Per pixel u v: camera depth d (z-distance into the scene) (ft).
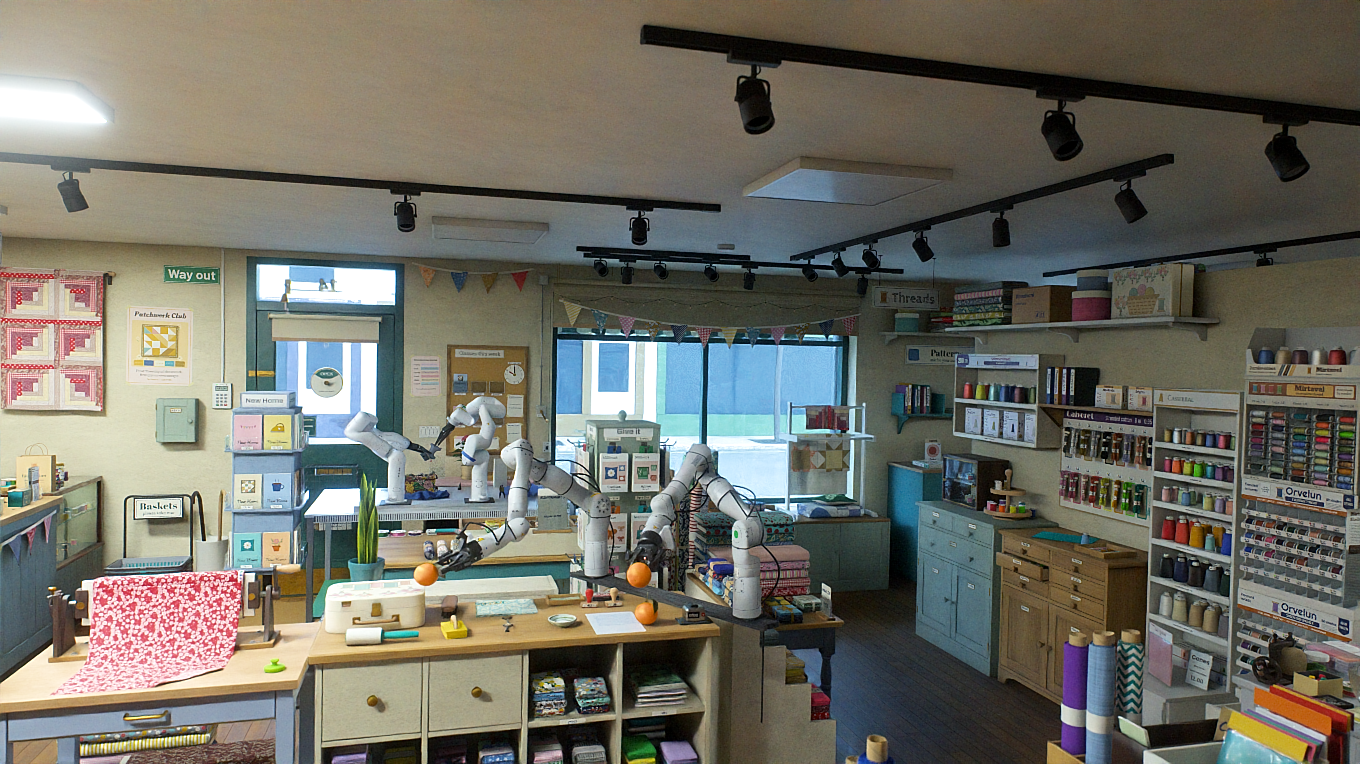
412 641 9.314
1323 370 11.060
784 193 11.785
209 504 20.838
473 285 22.275
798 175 10.622
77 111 8.479
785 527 15.553
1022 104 7.994
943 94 7.738
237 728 13.970
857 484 25.355
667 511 10.345
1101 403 15.546
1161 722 12.432
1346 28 6.120
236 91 8.118
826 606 14.136
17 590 15.967
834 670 17.073
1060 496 17.003
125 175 12.241
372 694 9.110
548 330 22.821
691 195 12.753
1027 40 6.422
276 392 14.786
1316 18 5.953
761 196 12.034
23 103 8.252
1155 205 12.851
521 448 11.085
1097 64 6.907
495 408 17.989
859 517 23.294
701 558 15.375
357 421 17.361
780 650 11.101
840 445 24.364
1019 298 17.054
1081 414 16.476
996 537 16.832
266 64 7.329
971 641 17.473
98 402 19.962
